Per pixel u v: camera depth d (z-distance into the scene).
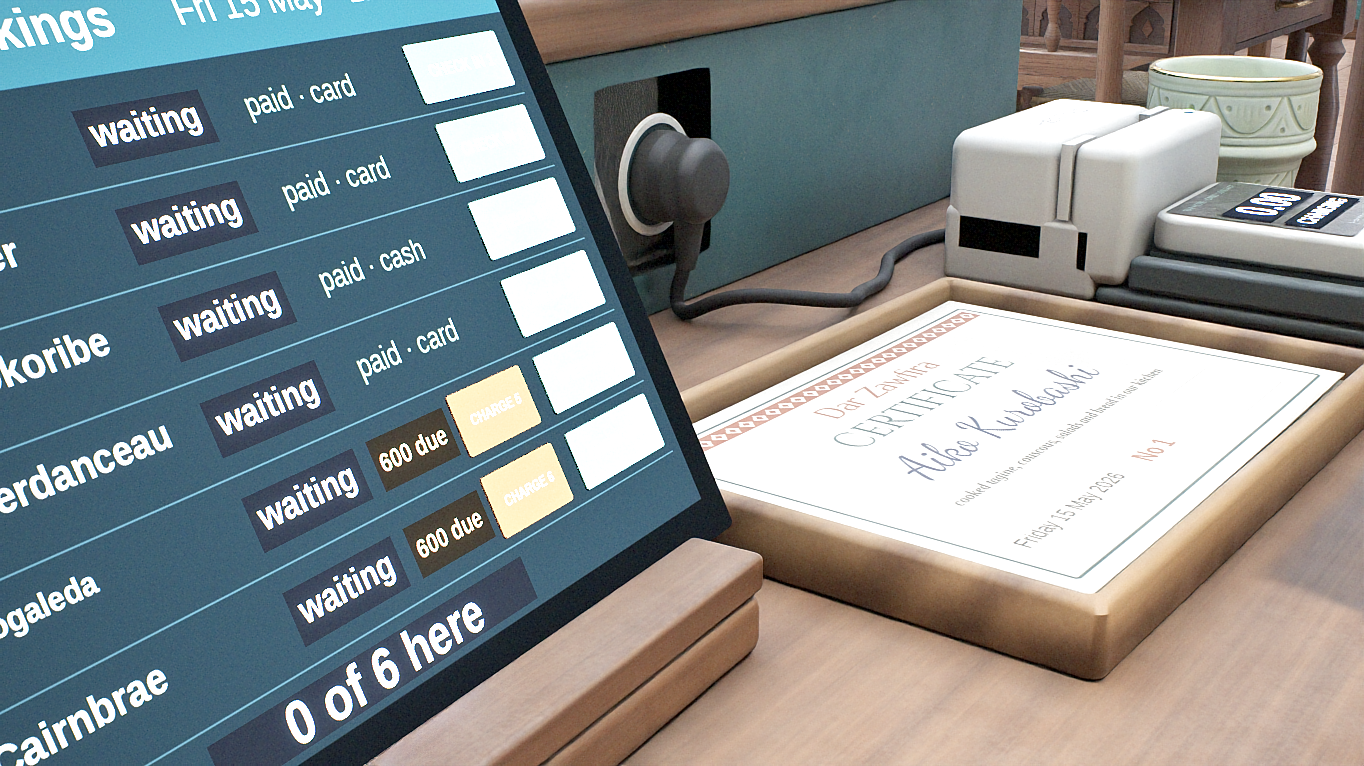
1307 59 6.750
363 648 0.315
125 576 0.279
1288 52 3.217
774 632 0.406
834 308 0.674
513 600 0.349
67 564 0.271
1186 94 0.765
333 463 0.321
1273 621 0.410
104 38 0.306
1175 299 0.658
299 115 0.340
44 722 0.261
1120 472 0.466
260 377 0.313
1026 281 0.693
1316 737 0.358
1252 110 0.754
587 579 0.370
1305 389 0.534
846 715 0.368
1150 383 0.541
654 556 0.391
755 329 0.647
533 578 0.356
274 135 0.333
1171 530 0.415
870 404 0.521
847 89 0.761
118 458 0.284
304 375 0.321
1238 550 0.450
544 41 0.567
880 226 0.810
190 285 0.306
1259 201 0.684
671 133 0.638
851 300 0.647
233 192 0.320
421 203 0.361
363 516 0.324
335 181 0.342
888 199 0.815
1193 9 2.450
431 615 0.330
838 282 0.712
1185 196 0.710
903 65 0.802
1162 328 0.591
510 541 0.354
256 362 0.313
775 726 0.364
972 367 0.557
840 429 0.499
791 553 0.426
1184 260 0.664
